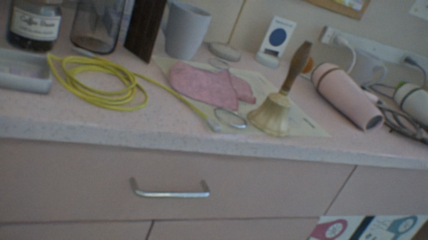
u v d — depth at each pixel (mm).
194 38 778
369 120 831
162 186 618
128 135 520
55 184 540
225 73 797
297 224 827
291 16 1047
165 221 668
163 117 575
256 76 900
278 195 745
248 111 708
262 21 1022
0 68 514
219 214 711
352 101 851
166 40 796
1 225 546
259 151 633
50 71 523
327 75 917
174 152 587
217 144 589
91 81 589
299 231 846
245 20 1002
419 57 1301
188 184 637
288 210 786
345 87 876
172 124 567
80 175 547
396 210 956
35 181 525
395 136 899
